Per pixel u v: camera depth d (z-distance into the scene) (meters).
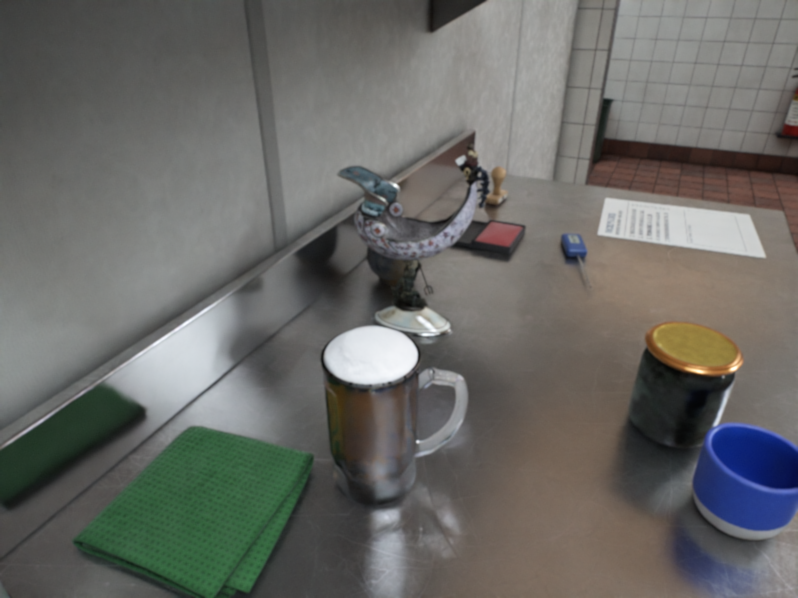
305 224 0.839
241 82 0.653
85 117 0.490
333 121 0.847
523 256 0.981
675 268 0.939
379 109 0.970
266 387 0.671
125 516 0.496
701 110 4.370
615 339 0.757
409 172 1.074
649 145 4.645
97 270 0.533
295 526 0.502
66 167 0.484
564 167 2.661
